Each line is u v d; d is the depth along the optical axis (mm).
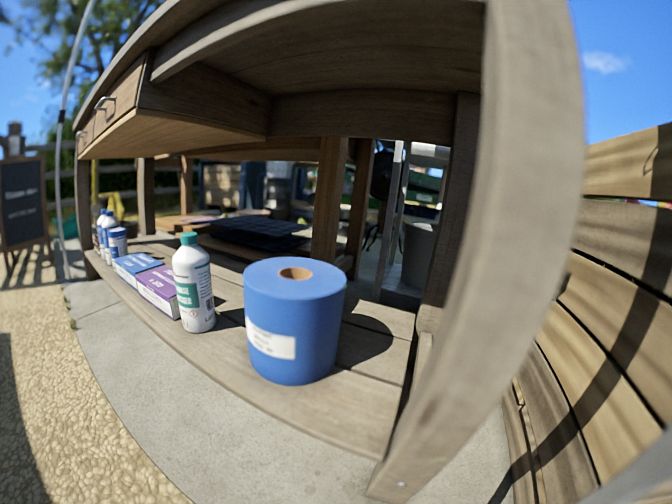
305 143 825
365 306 713
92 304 674
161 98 336
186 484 255
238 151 984
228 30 203
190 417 411
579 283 313
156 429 345
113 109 342
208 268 466
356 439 291
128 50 230
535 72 95
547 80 93
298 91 614
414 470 233
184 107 399
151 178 1103
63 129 1503
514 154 123
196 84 400
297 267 442
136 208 2854
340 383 405
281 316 333
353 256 1308
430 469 223
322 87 575
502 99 117
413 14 220
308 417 323
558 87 91
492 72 131
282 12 173
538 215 126
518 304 146
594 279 265
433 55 326
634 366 119
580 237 327
